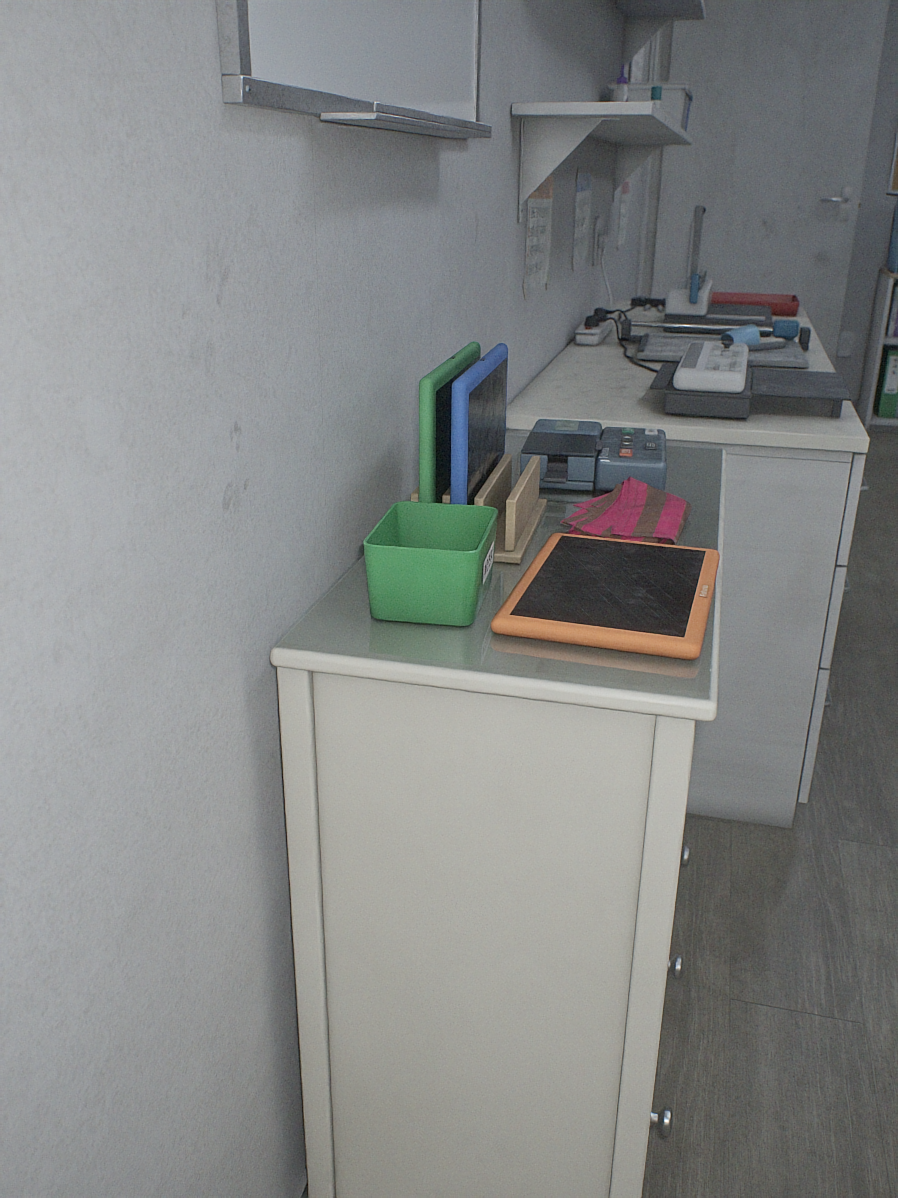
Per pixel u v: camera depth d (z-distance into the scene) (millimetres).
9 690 563
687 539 1111
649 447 1273
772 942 1630
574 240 2430
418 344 1261
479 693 833
